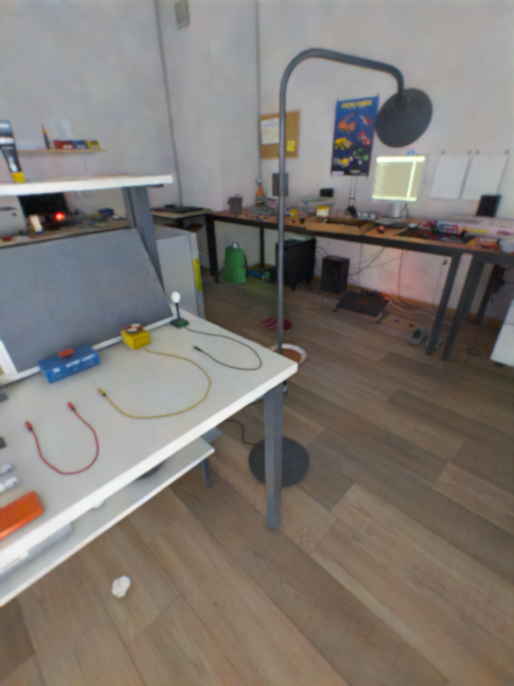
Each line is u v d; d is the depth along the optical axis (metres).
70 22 2.738
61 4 2.664
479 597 1.036
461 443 1.584
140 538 1.226
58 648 0.954
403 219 2.686
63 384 0.822
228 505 1.332
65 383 0.825
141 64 3.205
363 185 2.987
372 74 2.614
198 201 3.768
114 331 1.000
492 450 1.542
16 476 0.568
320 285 3.434
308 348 2.402
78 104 2.960
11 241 2.368
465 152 2.389
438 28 2.242
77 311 0.943
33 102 2.742
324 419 1.752
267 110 3.384
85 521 1.058
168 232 1.906
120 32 3.002
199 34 2.908
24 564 0.947
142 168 3.538
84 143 2.949
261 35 3.132
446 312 2.866
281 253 1.031
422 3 2.252
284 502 1.338
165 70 3.362
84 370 0.874
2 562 0.476
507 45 2.049
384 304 2.804
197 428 0.682
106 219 3.145
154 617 1.013
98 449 0.630
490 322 2.671
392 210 2.726
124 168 3.410
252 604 1.035
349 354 2.315
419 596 1.042
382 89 2.604
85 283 0.964
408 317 2.811
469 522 1.246
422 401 1.858
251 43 3.138
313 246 3.422
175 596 1.060
